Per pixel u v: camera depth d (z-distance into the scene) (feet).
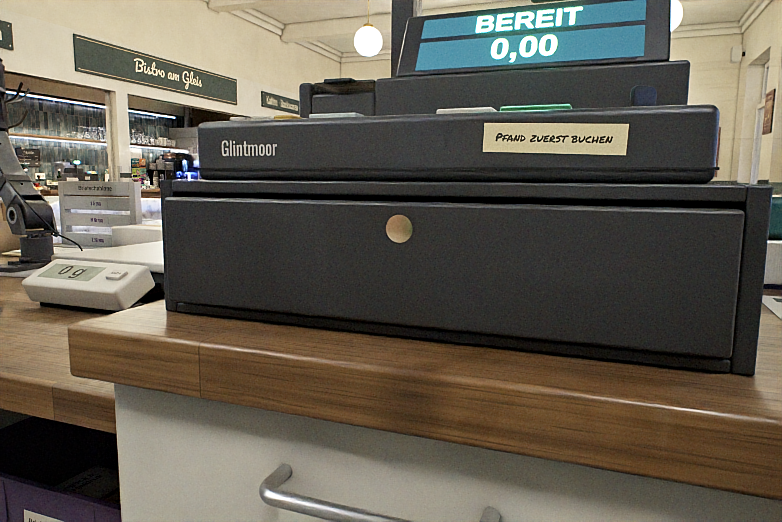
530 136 1.152
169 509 1.404
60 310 2.926
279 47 28.095
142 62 19.950
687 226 0.998
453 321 1.174
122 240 4.941
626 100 1.556
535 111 1.152
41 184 27.426
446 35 1.786
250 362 1.170
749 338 1.019
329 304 1.274
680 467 0.895
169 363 1.248
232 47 24.664
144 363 1.275
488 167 1.188
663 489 0.980
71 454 3.662
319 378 1.115
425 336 1.242
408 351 1.159
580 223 1.061
